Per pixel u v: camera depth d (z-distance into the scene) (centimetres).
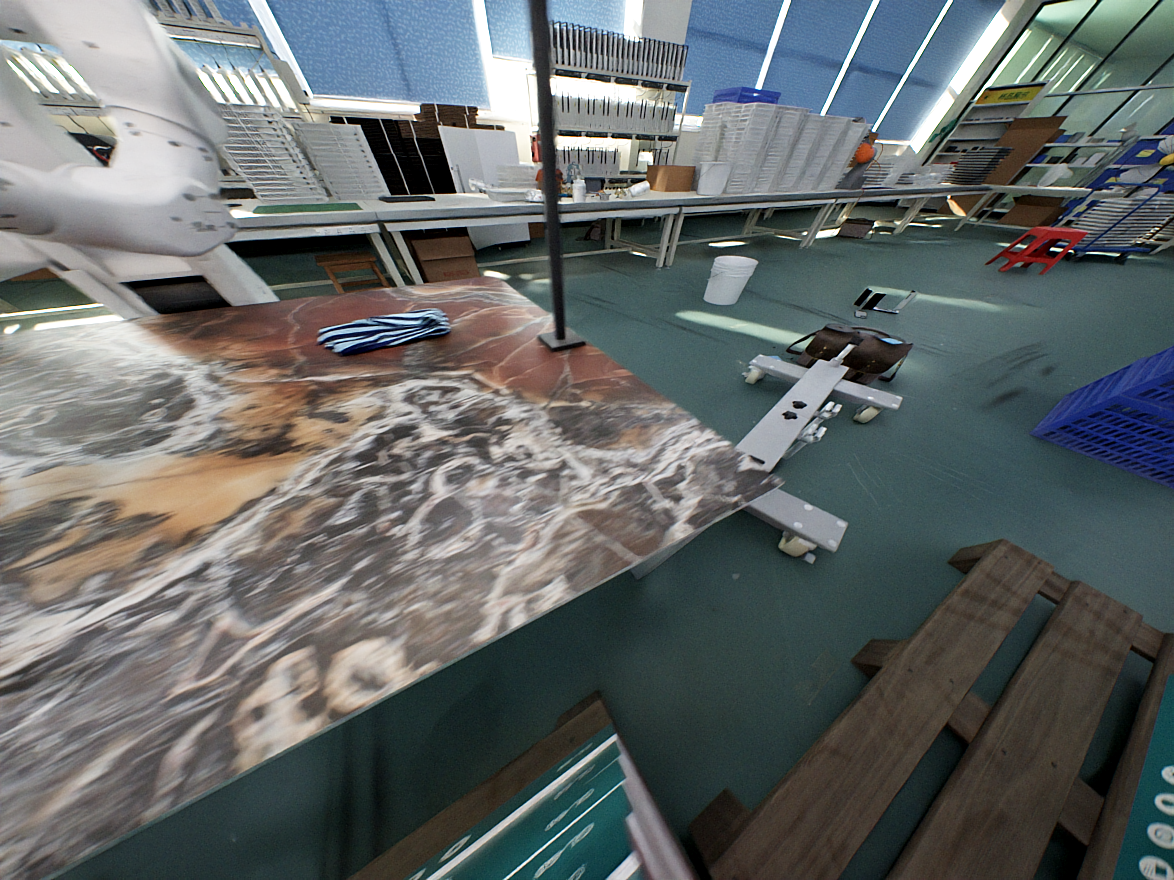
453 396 38.9
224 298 63.8
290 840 51.1
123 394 38.3
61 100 215.2
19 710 16.7
